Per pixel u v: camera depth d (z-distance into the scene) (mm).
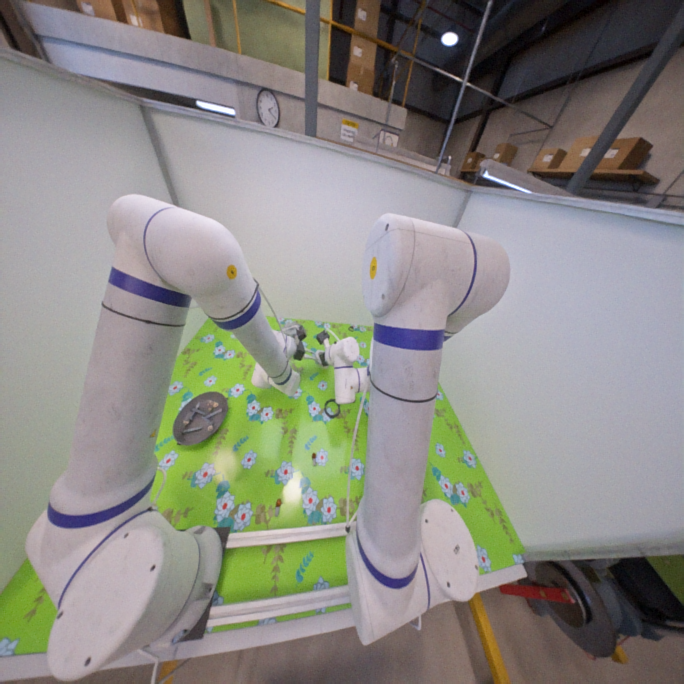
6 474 395
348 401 716
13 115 375
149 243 262
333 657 875
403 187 950
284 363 638
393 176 917
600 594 574
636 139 1943
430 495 723
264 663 828
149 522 358
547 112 3122
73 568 278
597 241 498
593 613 535
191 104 4600
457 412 1020
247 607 441
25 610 378
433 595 352
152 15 2231
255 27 2572
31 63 384
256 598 471
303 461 732
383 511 302
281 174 869
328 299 1326
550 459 588
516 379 714
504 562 608
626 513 421
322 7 2551
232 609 434
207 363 973
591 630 536
